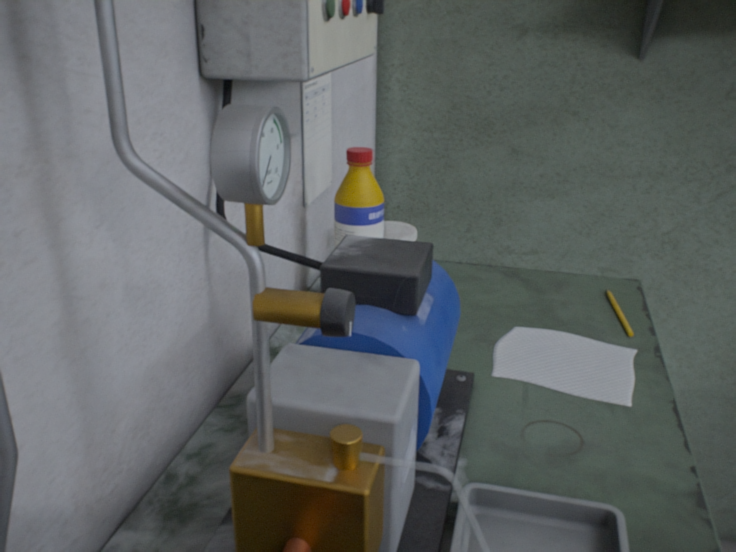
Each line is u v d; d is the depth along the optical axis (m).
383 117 1.534
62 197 0.534
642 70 1.377
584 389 0.890
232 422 0.816
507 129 1.481
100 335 0.602
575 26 1.376
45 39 0.498
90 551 0.621
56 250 0.534
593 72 1.400
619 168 1.457
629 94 1.399
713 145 1.397
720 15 1.311
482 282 1.208
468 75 1.459
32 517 0.539
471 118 1.490
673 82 1.372
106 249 0.598
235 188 0.442
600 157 1.457
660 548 0.641
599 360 0.960
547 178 1.499
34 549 0.545
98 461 0.619
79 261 0.563
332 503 0.517
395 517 0.588
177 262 0.723
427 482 0.700
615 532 0.634
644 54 1.352
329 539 0.530
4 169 0.473
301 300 0.485
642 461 0.758
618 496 0.705
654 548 0.641
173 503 0.688
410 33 1.455
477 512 0.675
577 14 1.368
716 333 1.537
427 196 1.578
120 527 0.657
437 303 0.770
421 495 0.682
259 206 0.470
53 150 0.519
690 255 1.488
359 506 0.511
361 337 0.643
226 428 0.805
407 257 0.717
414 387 0.613
